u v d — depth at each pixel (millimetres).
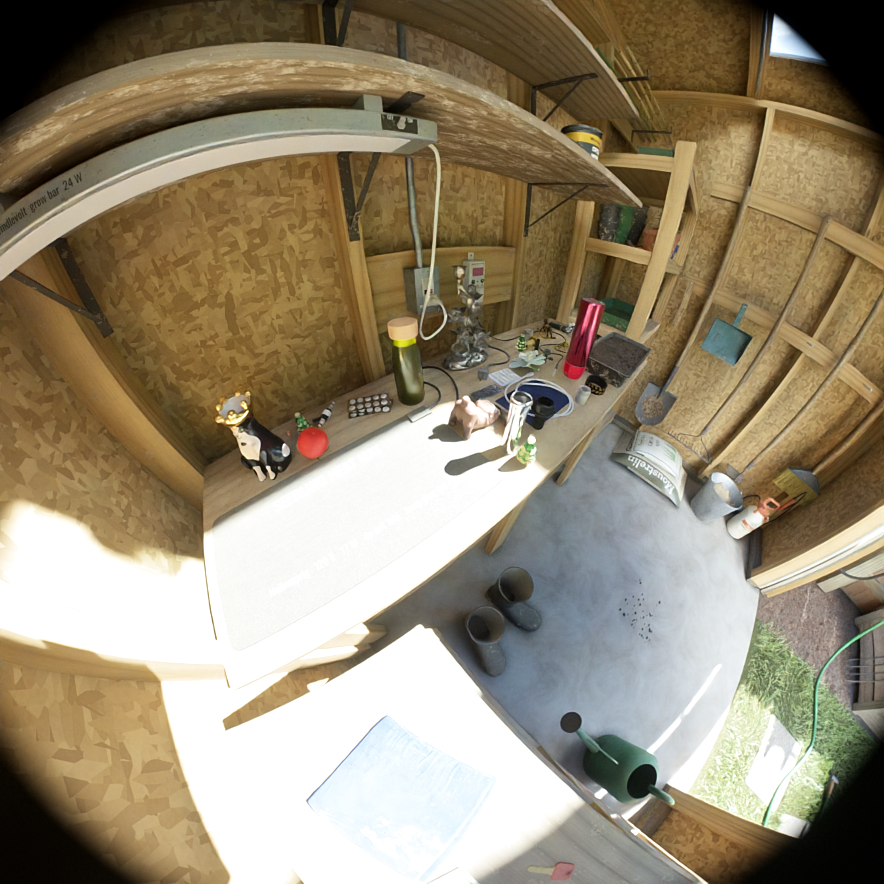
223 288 354
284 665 213
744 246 523
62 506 112
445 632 871
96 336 178
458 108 158
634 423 1655
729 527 947
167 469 358
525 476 414
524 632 843
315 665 481
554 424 505
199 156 88
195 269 295
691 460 1319
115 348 245
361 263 442
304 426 490
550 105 388
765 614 536
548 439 474
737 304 661
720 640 567
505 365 689
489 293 746
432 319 753
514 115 165
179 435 422
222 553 309
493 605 927
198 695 161
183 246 255
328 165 293
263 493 398
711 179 458
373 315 538
